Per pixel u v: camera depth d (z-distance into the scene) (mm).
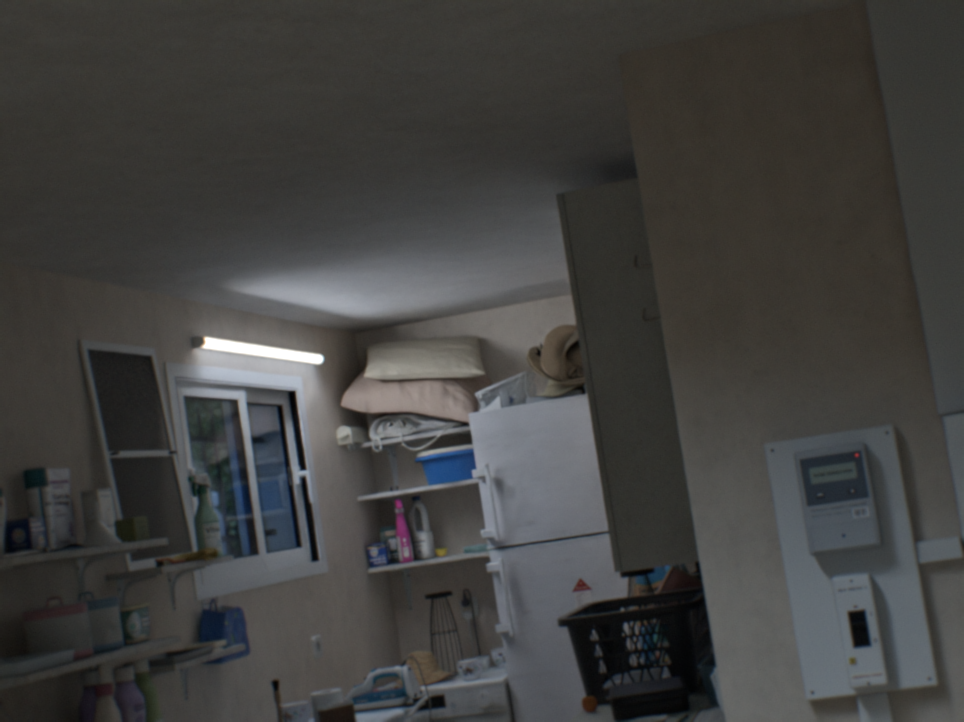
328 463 6941
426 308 7064
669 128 3372
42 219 4152
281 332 6664
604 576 6588
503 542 6700
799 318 3288
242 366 6205
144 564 5010
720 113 3348
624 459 4382
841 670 3188
